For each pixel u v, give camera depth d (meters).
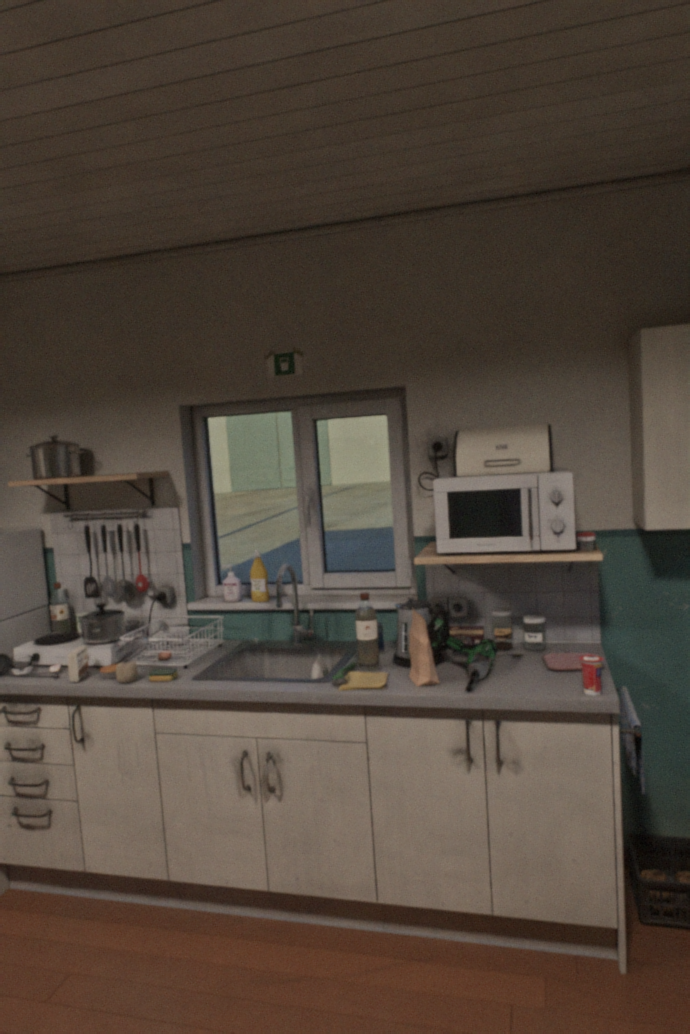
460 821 2.318
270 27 1.476
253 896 2.622
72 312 3.145
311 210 2.608
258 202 2.489
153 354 3.066
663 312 2.535
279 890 2.517
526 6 1.458
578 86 1.808
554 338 2.639
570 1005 2.126
